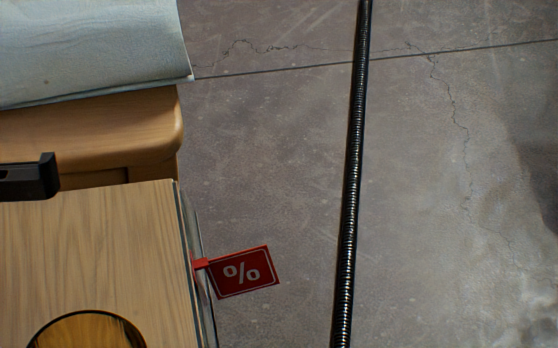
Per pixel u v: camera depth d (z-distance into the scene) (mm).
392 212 1900
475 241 1861
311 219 1887
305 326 1741
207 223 1877
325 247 1847
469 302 1777
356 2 2275
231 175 1951
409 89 2105
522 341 1729
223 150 1990
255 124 2036
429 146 2006
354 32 2212
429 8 2266
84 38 930
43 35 932
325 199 1917
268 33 2206
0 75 935
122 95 972
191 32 2204
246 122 2039
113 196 908
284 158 1980
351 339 1726
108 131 943
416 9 2263
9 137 936
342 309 1734
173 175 970
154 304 837
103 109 960
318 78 2121
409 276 1809
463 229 1878
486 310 1767
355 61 2131
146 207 900
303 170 1961
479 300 1780
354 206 1876
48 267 858
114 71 942
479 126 2042
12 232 881
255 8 2257
